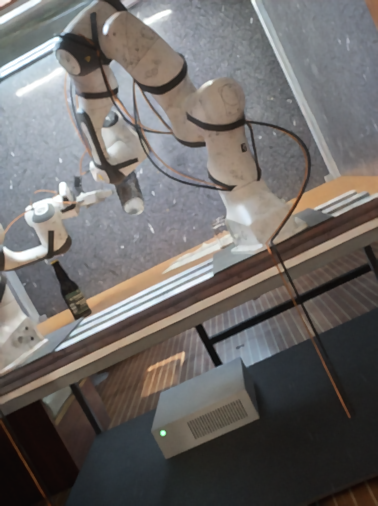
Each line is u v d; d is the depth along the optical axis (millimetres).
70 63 1129
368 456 1284
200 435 1757
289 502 1263
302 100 2050
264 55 2051
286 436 1551
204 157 2128
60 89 2113
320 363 1909
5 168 2177
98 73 1266
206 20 2040
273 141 2103
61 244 1748
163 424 1769
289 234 1085
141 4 2043
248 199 1158
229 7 2028
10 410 1207
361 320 2104
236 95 1083
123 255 2213
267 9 1970
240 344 3241
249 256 1098
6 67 2080
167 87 1124
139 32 1084
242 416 1739
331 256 1110
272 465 1444
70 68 1143
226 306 1140
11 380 1205
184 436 1761
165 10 2042
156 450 1879
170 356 3720
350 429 1428
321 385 1746
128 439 2094
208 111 1095
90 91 1291
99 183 2168
